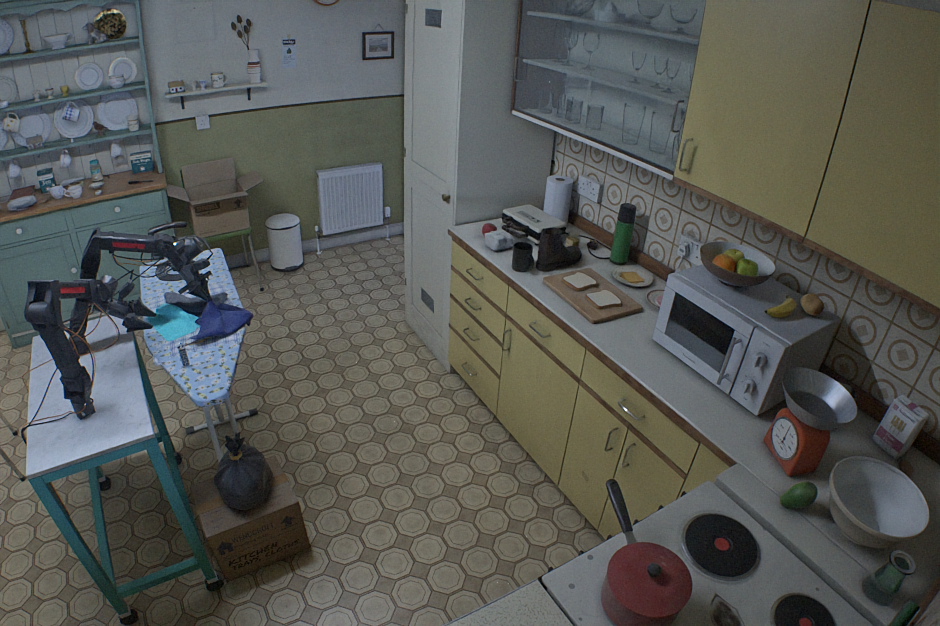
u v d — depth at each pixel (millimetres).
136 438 1436
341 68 3740
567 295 2111
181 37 3075
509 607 1067
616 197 2457
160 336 1788
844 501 1289
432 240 2936
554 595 1101
